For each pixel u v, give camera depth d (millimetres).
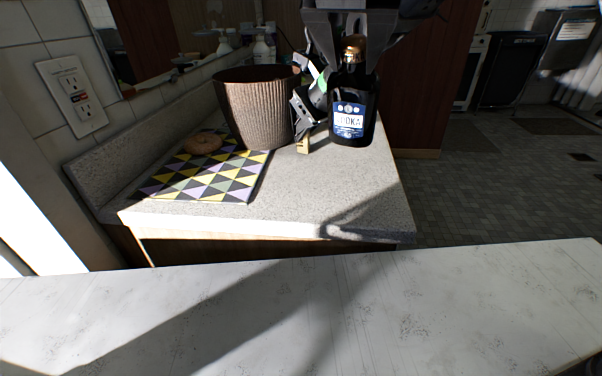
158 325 299
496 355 260
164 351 276
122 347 281
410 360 259
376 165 540
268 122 548
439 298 311
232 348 275
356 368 256
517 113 3011
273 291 328
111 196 479
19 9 347
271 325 293
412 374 250
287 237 433
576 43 2545
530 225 1560
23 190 351
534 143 2399
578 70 2757
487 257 357
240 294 327
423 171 2093
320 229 407
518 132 2602
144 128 554
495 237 1495
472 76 2914
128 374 260
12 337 295
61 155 408
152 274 357
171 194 480
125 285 345
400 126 2129
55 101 396
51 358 275
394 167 530
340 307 307
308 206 440
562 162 2114
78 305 324
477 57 2826
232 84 500
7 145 331
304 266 357
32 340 291
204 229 444
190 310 312
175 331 293
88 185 434
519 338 272
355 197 455
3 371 267
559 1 2667
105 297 331
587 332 273
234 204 453
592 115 2863
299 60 475
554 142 2398
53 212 389
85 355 276
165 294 331
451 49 1776
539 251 361
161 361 268
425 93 1959
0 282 357
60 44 399
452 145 2419
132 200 476
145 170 564
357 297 317
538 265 343
